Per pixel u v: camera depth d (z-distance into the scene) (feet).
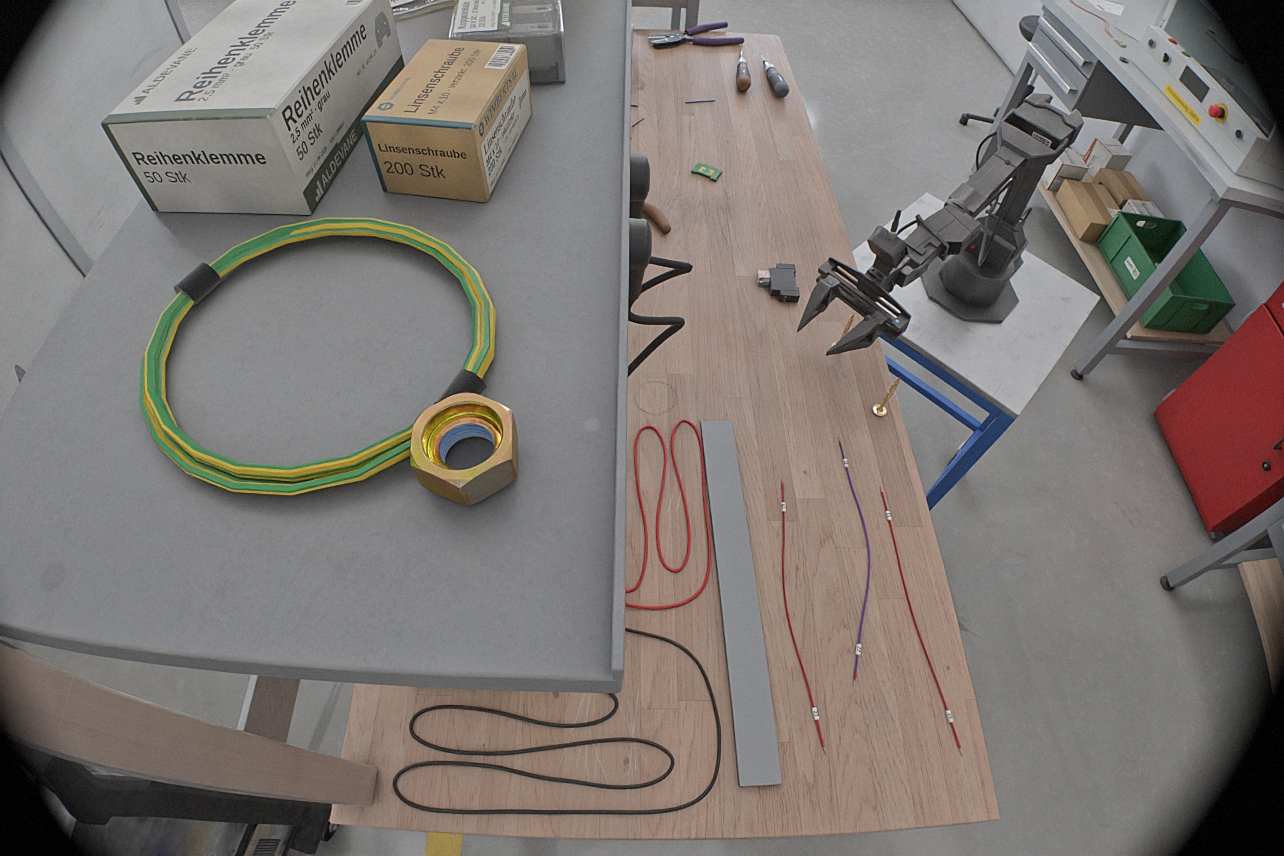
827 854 4.196
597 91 1.313
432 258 0.994
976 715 2.163
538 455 0.786
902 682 2.236
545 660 0.643
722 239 3.651
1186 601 5.284
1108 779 4.415
